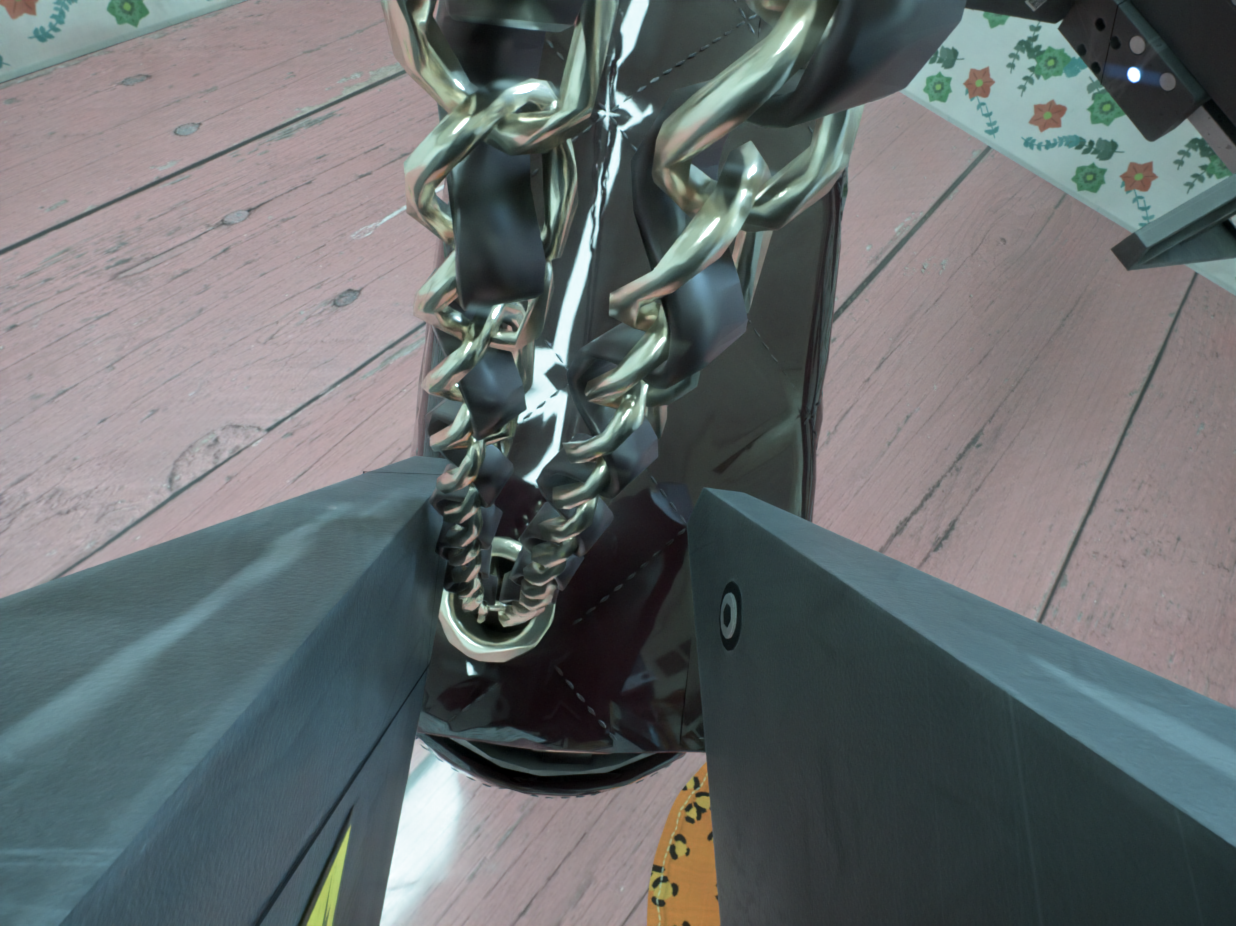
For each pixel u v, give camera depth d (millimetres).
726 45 113
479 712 106
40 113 435
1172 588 406
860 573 60
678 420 110
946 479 417
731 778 76
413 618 68
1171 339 521
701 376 112
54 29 447
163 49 484
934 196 558
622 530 107
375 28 539
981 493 416
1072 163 578
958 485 416
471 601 91
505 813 288
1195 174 530
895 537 390
